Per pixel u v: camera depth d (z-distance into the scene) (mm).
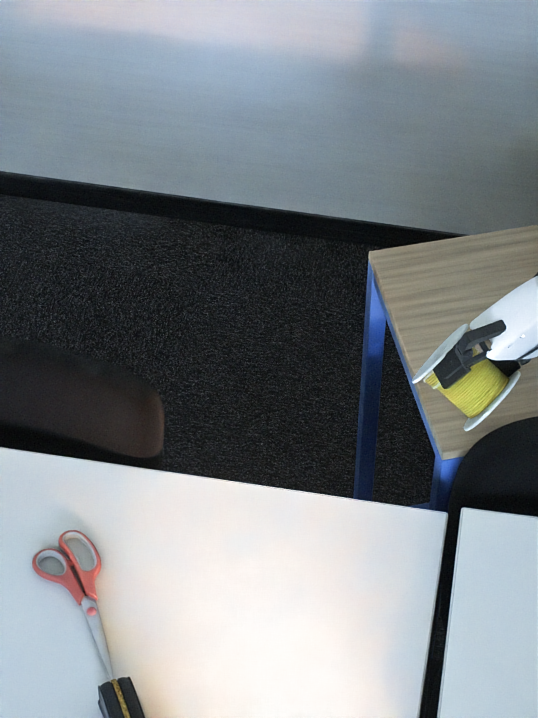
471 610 1990
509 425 2093
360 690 1951
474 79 3058
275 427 3117
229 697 1945
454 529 2140
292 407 3147
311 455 3076
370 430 2624
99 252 3402
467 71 3048
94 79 3231
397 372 3202
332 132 3217
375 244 3411
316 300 3320
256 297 3325
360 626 2006
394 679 1960
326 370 3205
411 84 3094
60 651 1983
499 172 3213
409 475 3047
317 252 3404
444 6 2951
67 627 2004
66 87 3260
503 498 2114
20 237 3428
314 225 3403
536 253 2352
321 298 3323
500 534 2059
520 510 2124
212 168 3347
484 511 2081
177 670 1967
